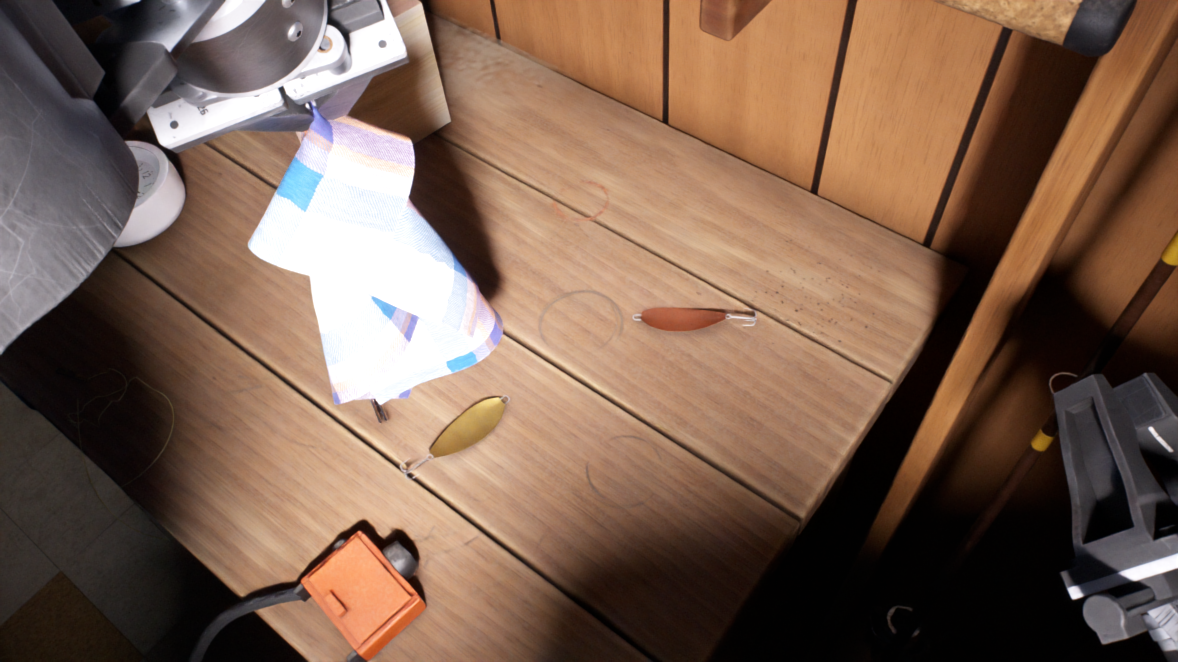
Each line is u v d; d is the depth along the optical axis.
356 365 0.464
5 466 1.595
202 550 0.607
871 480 1.037
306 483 0.631
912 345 0.668
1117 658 0.970
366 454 0.642
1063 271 0.659
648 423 0.647
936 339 0.798
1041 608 0.997
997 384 0.788
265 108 0.306
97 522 1.523
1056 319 0.695
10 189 0.144
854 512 1.116
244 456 0.647
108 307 0.733
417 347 0.539
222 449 0.651
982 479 0.899
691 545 0.590
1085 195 0.524
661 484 0.616
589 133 0.817
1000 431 0.830
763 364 0.666
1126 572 0.312
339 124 0.381
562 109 0.838
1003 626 1.078
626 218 0.756
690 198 0.765
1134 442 0.340
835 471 0.616
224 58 0.250
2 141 0.142
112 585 1.457
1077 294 0.665
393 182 0.409
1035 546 0.922
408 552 0.598
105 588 1.455
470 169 0.799
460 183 0.790
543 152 0.807
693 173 0.781
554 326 0.696
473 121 0.835
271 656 1.377
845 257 0.719
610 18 0.777
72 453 1.603
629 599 0.572
